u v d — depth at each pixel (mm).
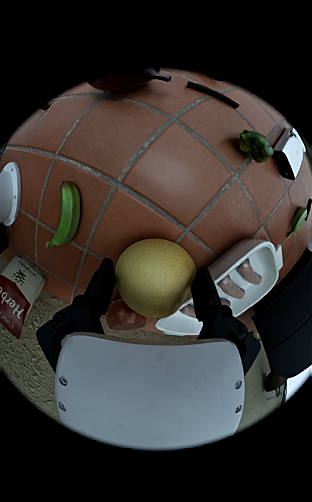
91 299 72
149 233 145
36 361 80
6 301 72
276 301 240
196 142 81
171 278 89
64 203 91
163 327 224
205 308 81
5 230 97
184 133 75
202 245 160
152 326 308
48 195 97
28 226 112
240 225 142
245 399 172
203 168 100
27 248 135
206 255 170
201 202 124
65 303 233
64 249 147
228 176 103
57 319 53
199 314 89
